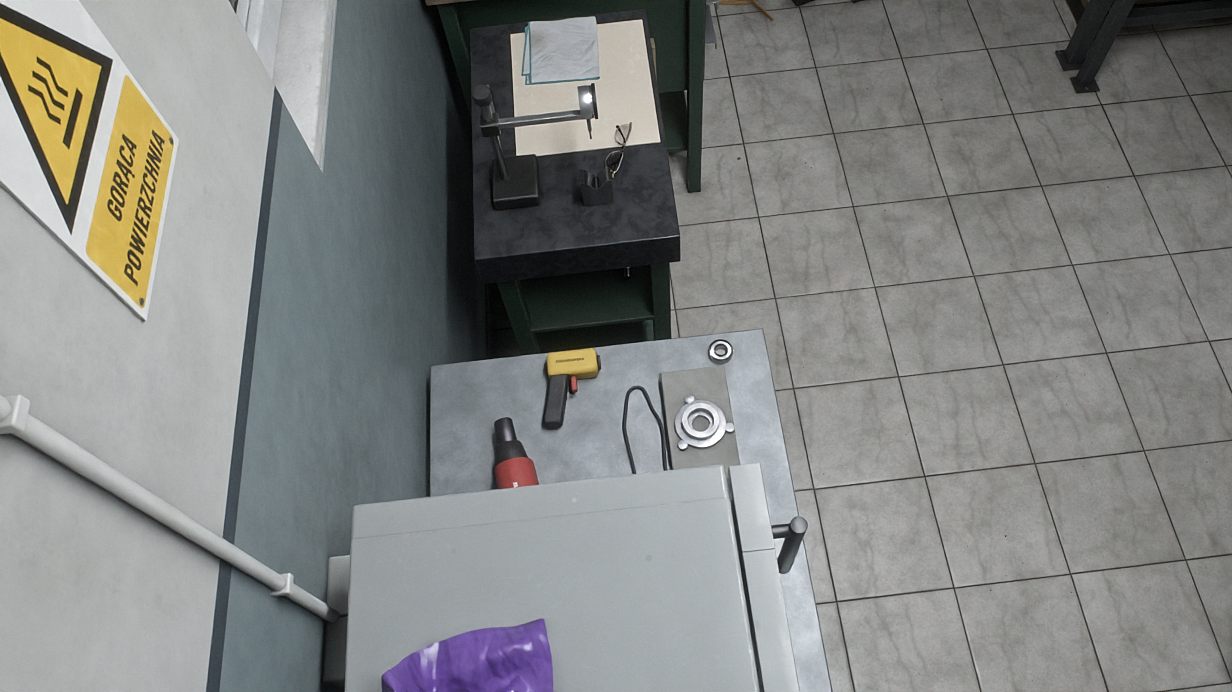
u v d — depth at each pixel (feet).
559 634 3.113
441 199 7.123
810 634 4.897
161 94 2.762
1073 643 7.271
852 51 10.398
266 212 3.502
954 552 7.668
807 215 9.363
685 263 9.168
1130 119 9.729
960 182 9.456
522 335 6.835
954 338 8.612
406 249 5.762
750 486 3.333
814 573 7.651
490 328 8.830
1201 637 7.235
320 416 3.855
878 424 8.247
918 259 9.043
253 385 3.207
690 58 7.901
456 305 7.258
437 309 6.508
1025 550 7.642
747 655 3.047
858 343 8.642
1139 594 7.420
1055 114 9.814
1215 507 7.720
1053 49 10.256
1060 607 7.408
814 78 10.235
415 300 5.854
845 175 9.581
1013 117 9.826
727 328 8.794
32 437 1.932
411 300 5.744
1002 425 8.177
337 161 4.500
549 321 6.810
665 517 3.286
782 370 8.552
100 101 2.396
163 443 2.551
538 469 5.425
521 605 3.166
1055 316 8.663
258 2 4.201
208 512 2.769
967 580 7.553
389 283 5.248
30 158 2.075
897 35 10.479
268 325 3.403
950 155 9.627
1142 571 7.505
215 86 3.160
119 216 2.431
